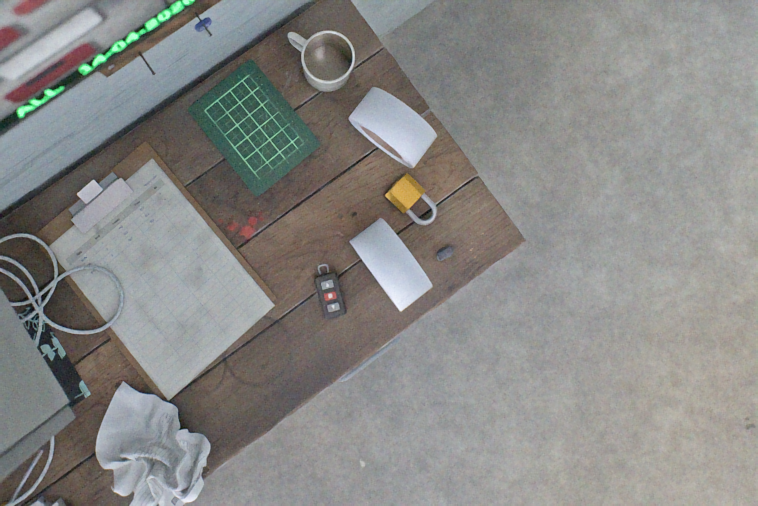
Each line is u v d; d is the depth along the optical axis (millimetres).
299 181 1178
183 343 1136
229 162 1181
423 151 1099
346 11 1222
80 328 1146
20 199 1198
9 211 1220
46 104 665
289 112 1193
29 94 617
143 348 1136
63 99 918
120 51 665
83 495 1107
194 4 679
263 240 1164
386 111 1075
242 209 1172
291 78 1205
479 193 1171
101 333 1144
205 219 1167
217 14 1003
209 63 1194
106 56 651
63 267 1157
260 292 1147
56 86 639
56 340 1142
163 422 1119
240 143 1186
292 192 1175
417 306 1144
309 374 1130
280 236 1164
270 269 1156
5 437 634
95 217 1167
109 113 1091
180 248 1160
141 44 864
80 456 1115
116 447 1113
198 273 1153
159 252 1159
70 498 1106
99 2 547
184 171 1183
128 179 1179
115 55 666
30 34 522
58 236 1166
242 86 1201
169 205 1171
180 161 1186
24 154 1010
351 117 1108
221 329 1139
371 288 1149
